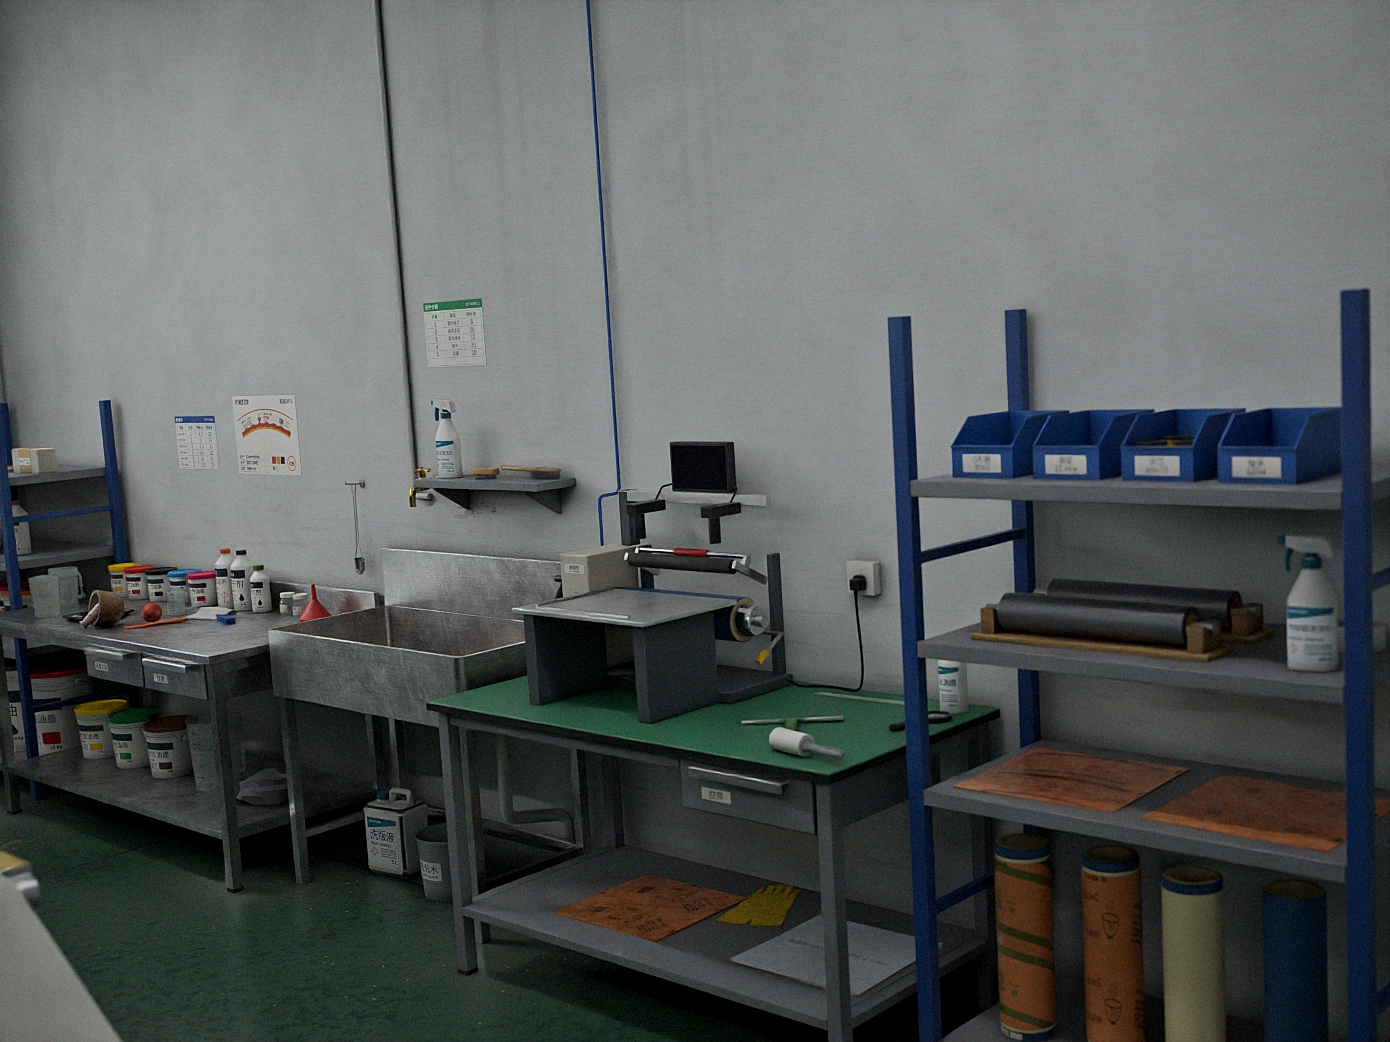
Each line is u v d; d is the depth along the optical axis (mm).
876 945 4035
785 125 4244
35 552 6846
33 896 2410
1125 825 3229
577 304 4859
